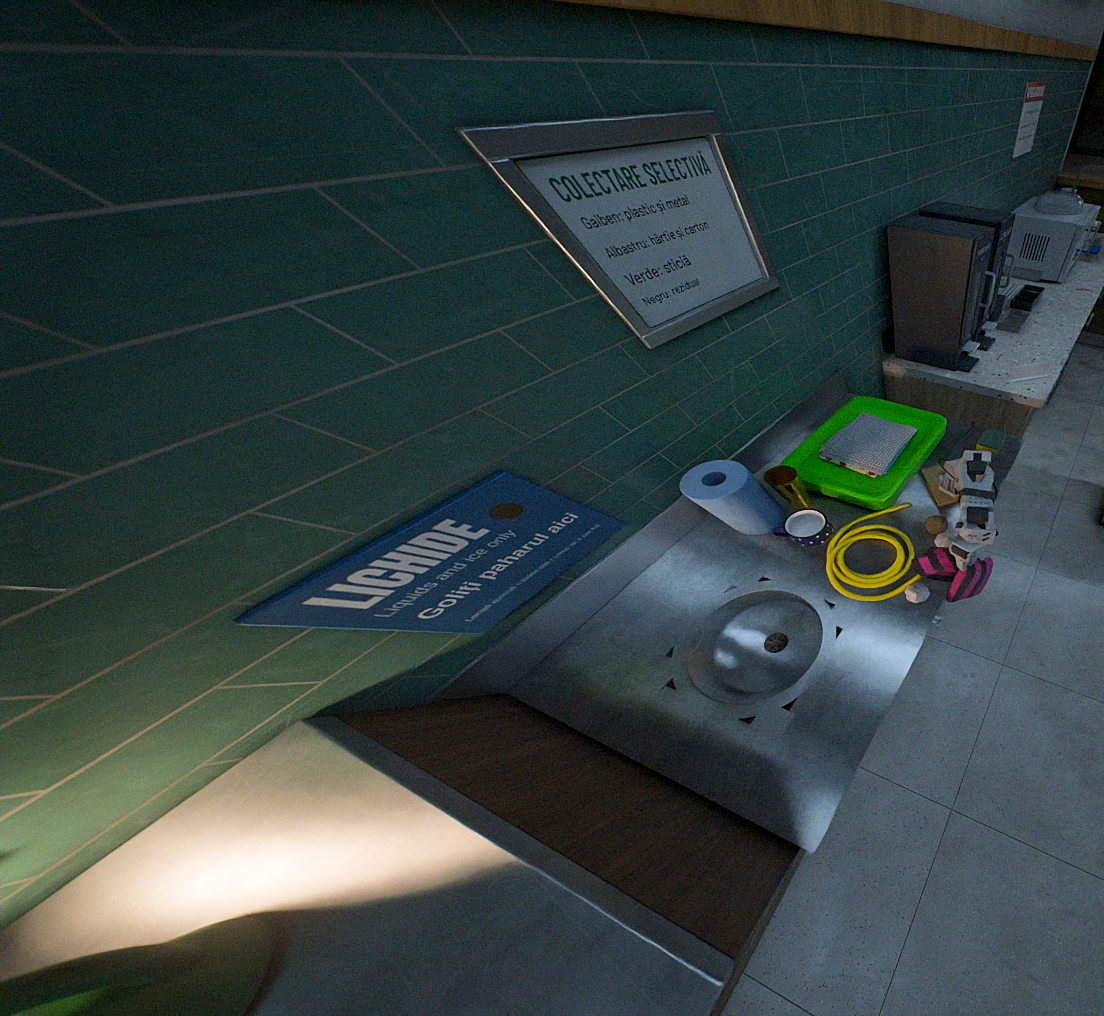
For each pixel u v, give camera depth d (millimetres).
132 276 222
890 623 645
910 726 1248
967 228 838
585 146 362
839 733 538
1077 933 968
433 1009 267
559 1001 271
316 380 294
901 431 844
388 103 268
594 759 489
